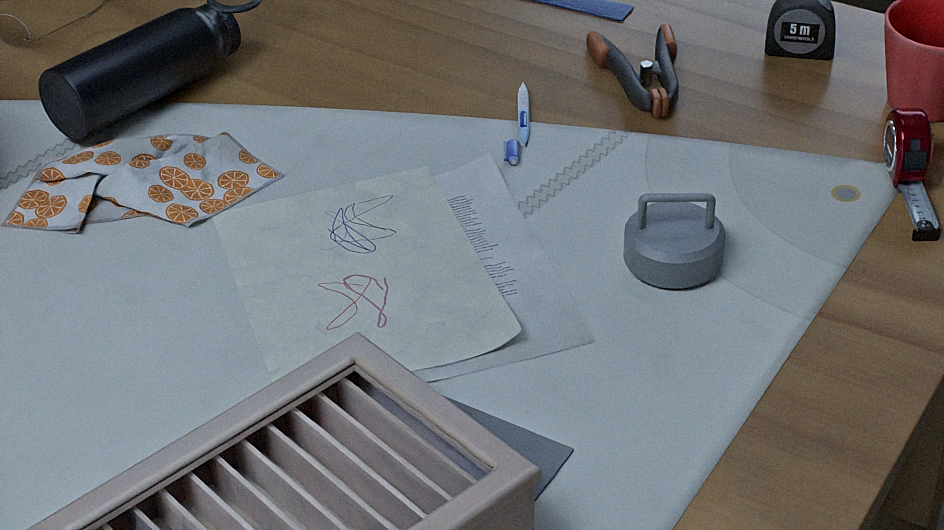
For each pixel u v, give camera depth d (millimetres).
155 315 1422
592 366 1356
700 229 1432
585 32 1776
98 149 1580
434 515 1098
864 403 1314
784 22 1694
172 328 1408
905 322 1390
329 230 1509
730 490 1244
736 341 1376
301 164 1595
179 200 1540
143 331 1406
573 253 1475
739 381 1337
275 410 1190
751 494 1240
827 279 1436
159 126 1654
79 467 1281
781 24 1696
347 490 1145
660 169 1572
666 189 1547
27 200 1558
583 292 1431
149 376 1361
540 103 1669
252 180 1574
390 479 1192
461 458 1196
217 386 1349
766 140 1607
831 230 1491
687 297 1422
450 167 1584
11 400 1343
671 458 1271
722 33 1767
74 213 1525
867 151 1588
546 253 1476
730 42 1752
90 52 1614
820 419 1301
